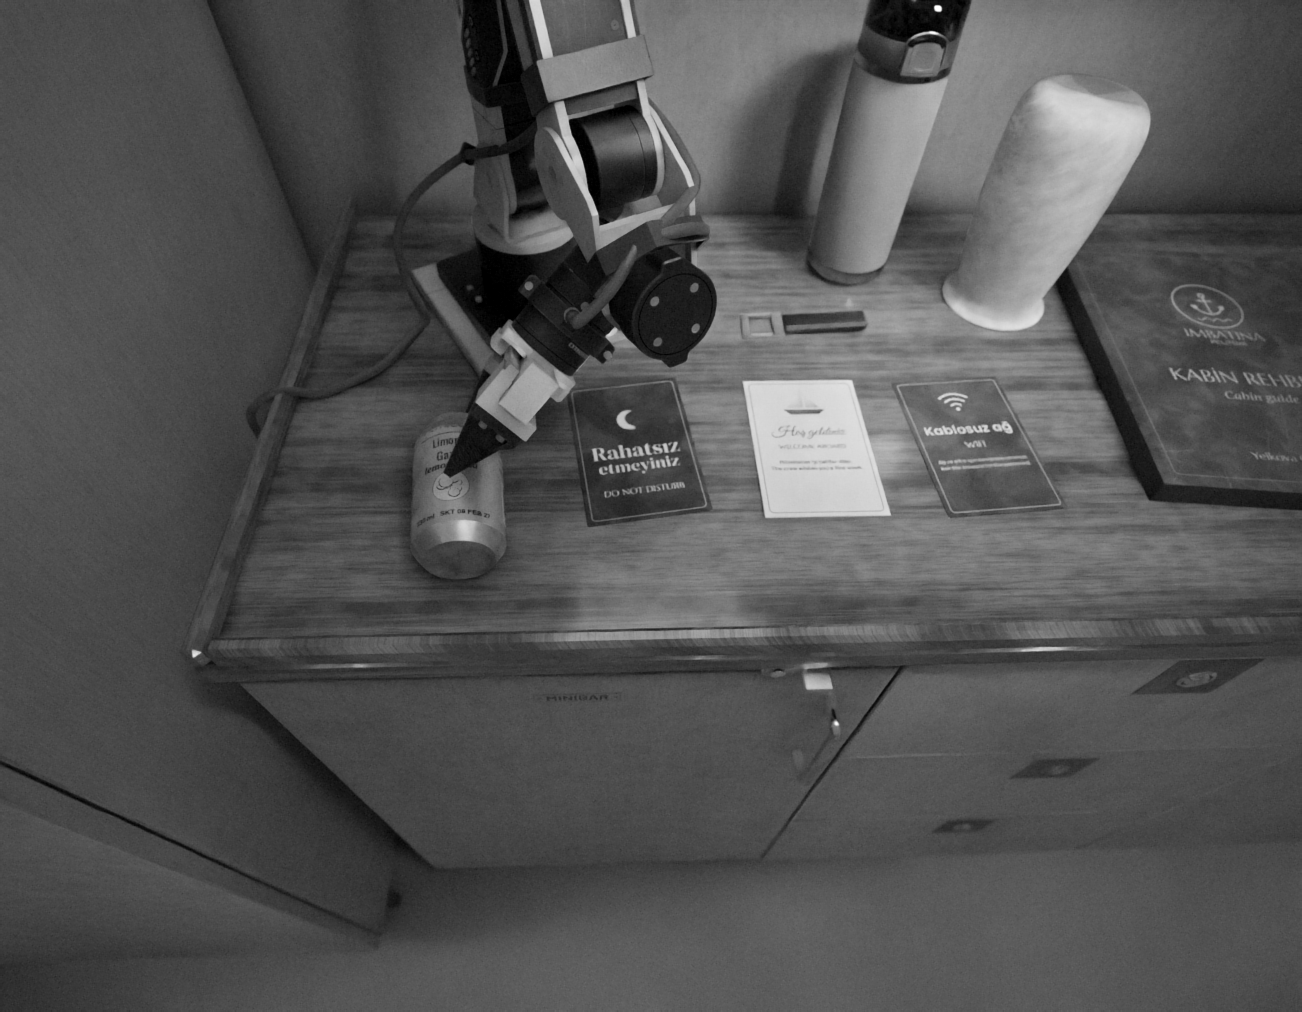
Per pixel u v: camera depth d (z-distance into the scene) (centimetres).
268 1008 108.4
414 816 86.3
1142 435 61.0
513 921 115.7
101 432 50.4
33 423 44.5
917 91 59.6
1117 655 52.9
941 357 69.3
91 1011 107.8
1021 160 60.4
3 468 42.2
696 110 74.3
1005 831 103.6
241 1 65.3
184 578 59.8
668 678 56.3
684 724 64.5
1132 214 84.2
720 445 62.3
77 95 48.6
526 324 50.6
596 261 44.5
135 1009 108.1
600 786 78.9
